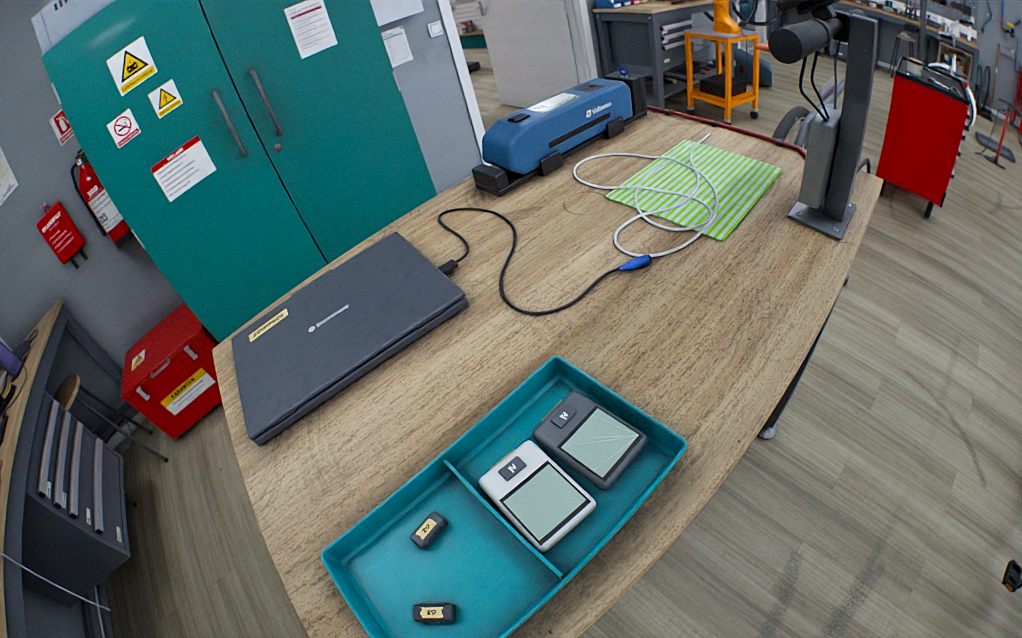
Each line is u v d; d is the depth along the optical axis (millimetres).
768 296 445
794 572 848
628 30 2563
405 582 306
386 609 289
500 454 382
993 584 467
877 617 643
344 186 1593
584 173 724
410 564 318
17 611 254
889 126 1526
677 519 305
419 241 675
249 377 496
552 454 371
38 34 494
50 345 1030
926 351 1148
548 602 280
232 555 1192
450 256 626
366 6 1267
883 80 3302
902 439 977
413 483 353
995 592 442
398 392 464
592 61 2824
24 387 759
